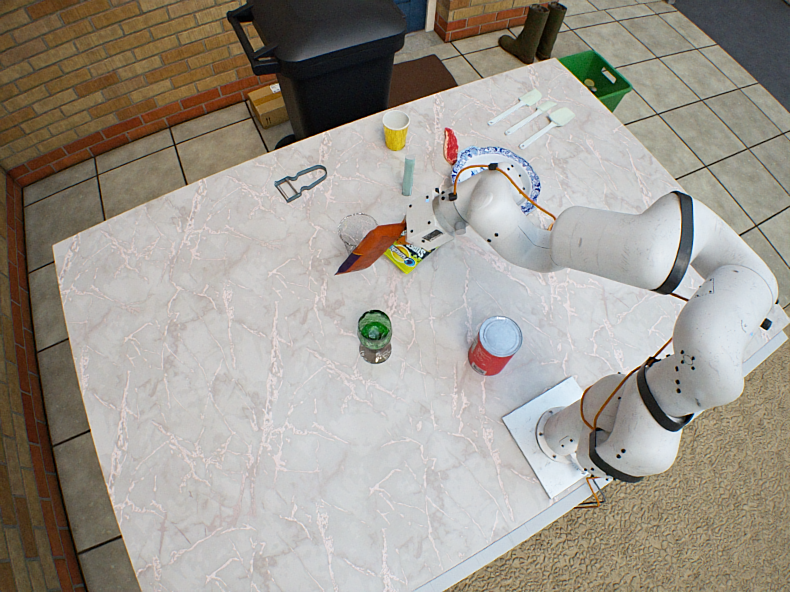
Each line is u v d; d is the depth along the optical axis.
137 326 1.076
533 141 1.373
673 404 0.571
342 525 0.909
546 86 1.497
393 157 1.327
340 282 1.147
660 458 0.575
